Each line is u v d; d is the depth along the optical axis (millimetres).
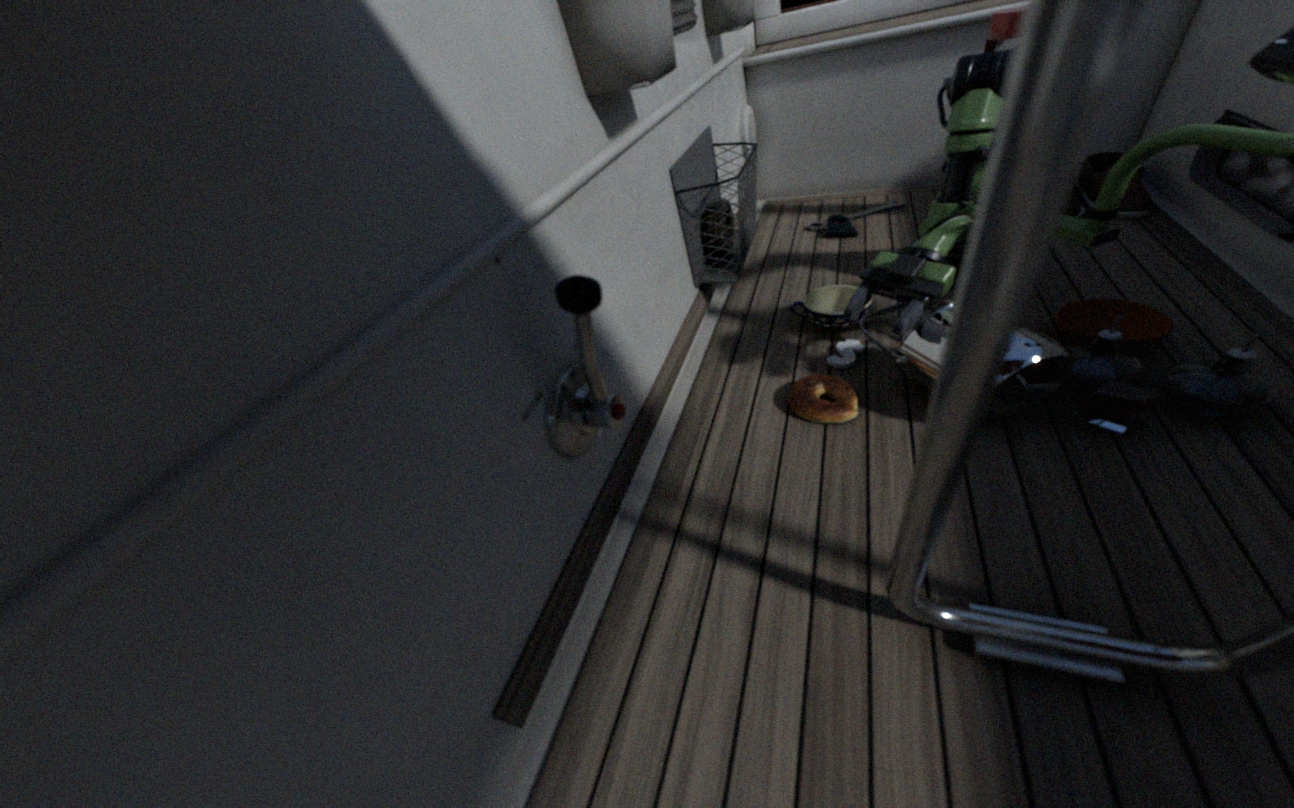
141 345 203
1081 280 860
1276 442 553
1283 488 511
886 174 1357
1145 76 1062
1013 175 165
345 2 278
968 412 246
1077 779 373
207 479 220
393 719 330
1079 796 366
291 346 259
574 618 557
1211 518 502
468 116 370
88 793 195
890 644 471
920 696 433
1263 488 515
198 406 222
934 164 1305
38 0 174
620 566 603
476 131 378
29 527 177
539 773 450
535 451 471
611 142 590
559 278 497
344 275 284
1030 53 143
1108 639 408
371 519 308
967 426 254
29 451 177
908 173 1340
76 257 185
